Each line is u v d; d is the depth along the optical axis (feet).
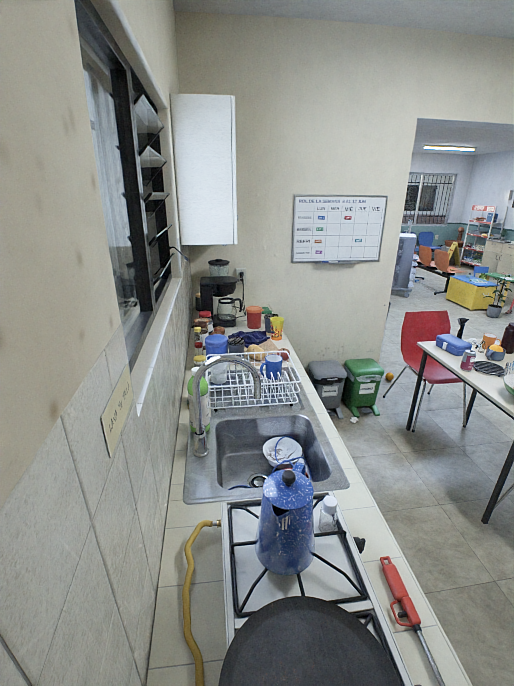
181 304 5.444
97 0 2.013
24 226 0.936
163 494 2.950
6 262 0.845
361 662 1.749
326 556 2.428
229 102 4.969
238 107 6.988
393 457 7.821
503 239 24.982
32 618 0.861
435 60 7.052
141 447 2.226
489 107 7.545
